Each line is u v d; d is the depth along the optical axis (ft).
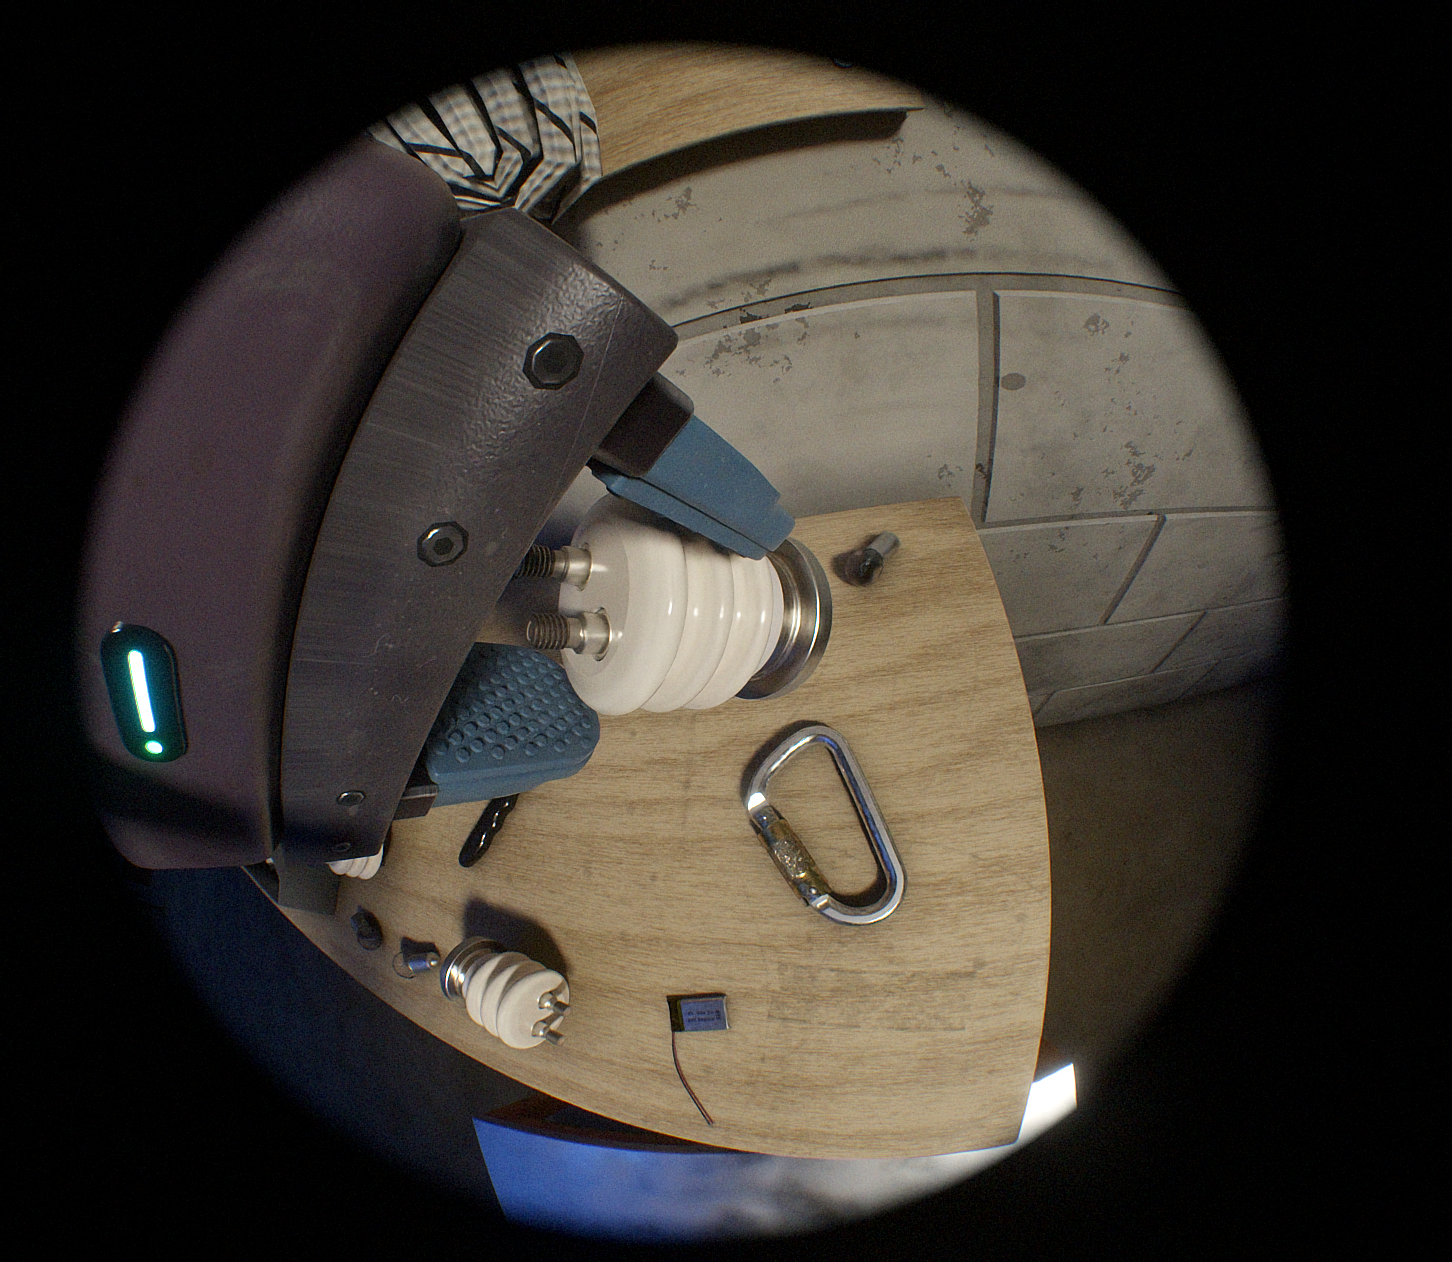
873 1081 0.434
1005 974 0.450
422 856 0.983
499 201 0.300
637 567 0.297
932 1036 0.444
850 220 0.485
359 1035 2.935
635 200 0.493
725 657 0.358
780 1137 0.418
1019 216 0.369
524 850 0.890
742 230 0.535
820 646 0.397
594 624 0.317
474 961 0.653
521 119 0.207
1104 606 1.264
